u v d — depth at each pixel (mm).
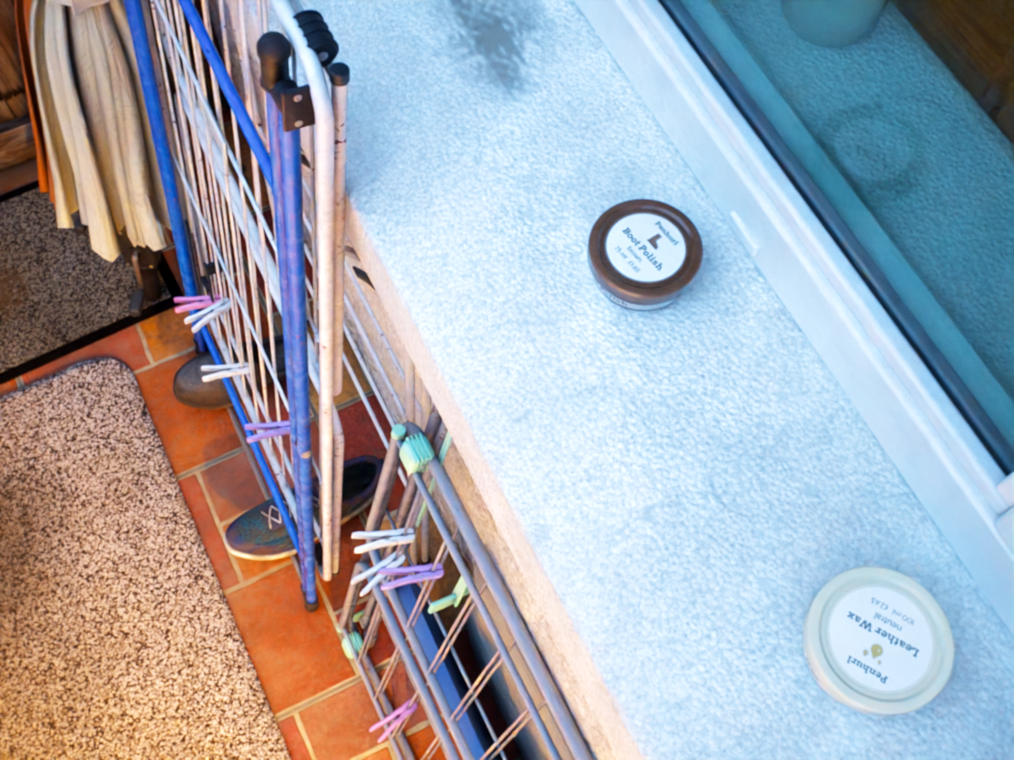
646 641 714
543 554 755
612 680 719
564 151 841
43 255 2101
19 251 2104
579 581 741
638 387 757
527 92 865
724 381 760
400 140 868
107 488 1905
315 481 1788
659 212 782
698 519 718
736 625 692
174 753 1722
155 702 1755
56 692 1759
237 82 2091
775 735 671
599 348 770
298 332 1041
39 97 1633
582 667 771
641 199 785
